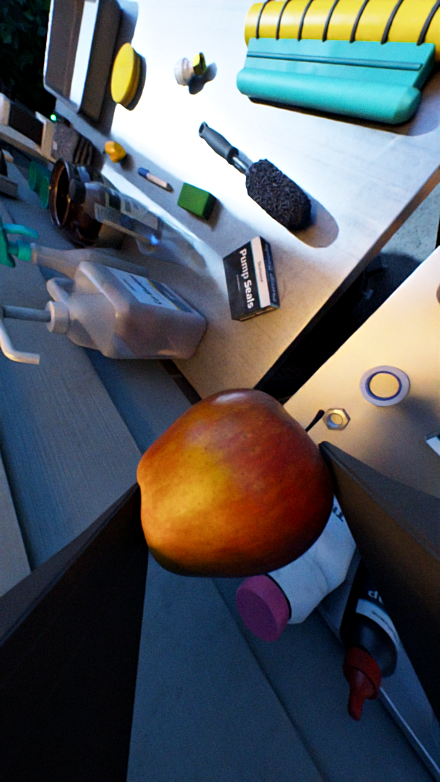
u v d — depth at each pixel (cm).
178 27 48.1
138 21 55.5
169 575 26.6
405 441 30.3
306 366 122.2
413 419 29.6
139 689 20.0
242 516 5.7
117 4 57.6
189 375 54.9
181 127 49.9
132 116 60.0
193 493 6.0
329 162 33.1
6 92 322.7
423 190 28.0
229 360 47.2
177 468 6.4
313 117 33.8
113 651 6.1
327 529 24.9
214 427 6.6
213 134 40.4
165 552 6.2
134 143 60.4
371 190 30.3
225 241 45.3
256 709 22.3
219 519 5.7
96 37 58.9
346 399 34.3
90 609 5.8
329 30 28.6
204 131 41.6
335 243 33.5
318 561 22.4
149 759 17.9
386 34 25.4
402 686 28.9
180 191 51.7
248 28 35.0
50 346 42.4
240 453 6.0
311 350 119.2
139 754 17.9
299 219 33.2
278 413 7.1
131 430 39.0
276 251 39.0
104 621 6.1
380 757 24.7
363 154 30.5
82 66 73.0
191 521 5.9
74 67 76.2
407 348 29.4
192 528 5.9
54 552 23.6
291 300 38.2
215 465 6.0
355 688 21.2
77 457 31.0
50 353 41.3
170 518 6.1
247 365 44.6
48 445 30.5
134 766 17.4
